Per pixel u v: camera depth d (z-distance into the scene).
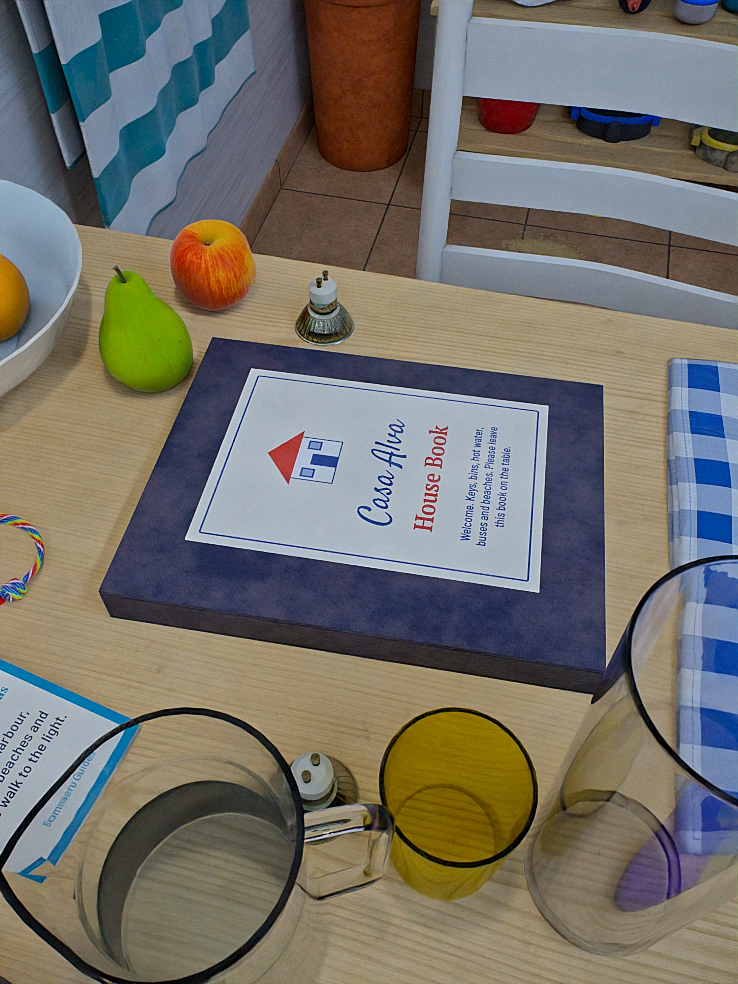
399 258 1.954
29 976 0.440
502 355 0.707
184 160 1.332
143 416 0.668
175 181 1.294
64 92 1.039
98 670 0.540
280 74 1.978
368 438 0.623
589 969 0.442
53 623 0.560
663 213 0.898
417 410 0.642
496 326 0.728
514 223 2.029
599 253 1.962
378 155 2.120
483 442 0.621
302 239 1.995
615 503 0.617
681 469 0.626
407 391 0.655
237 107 1.760
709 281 1.903
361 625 0.521
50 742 0.508
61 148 1.071
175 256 0.699
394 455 0.612
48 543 0.597
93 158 1.057
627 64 0.810
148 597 0.533
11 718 0.517
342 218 2.043
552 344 0.715
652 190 0.884
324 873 0.469
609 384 0.687
